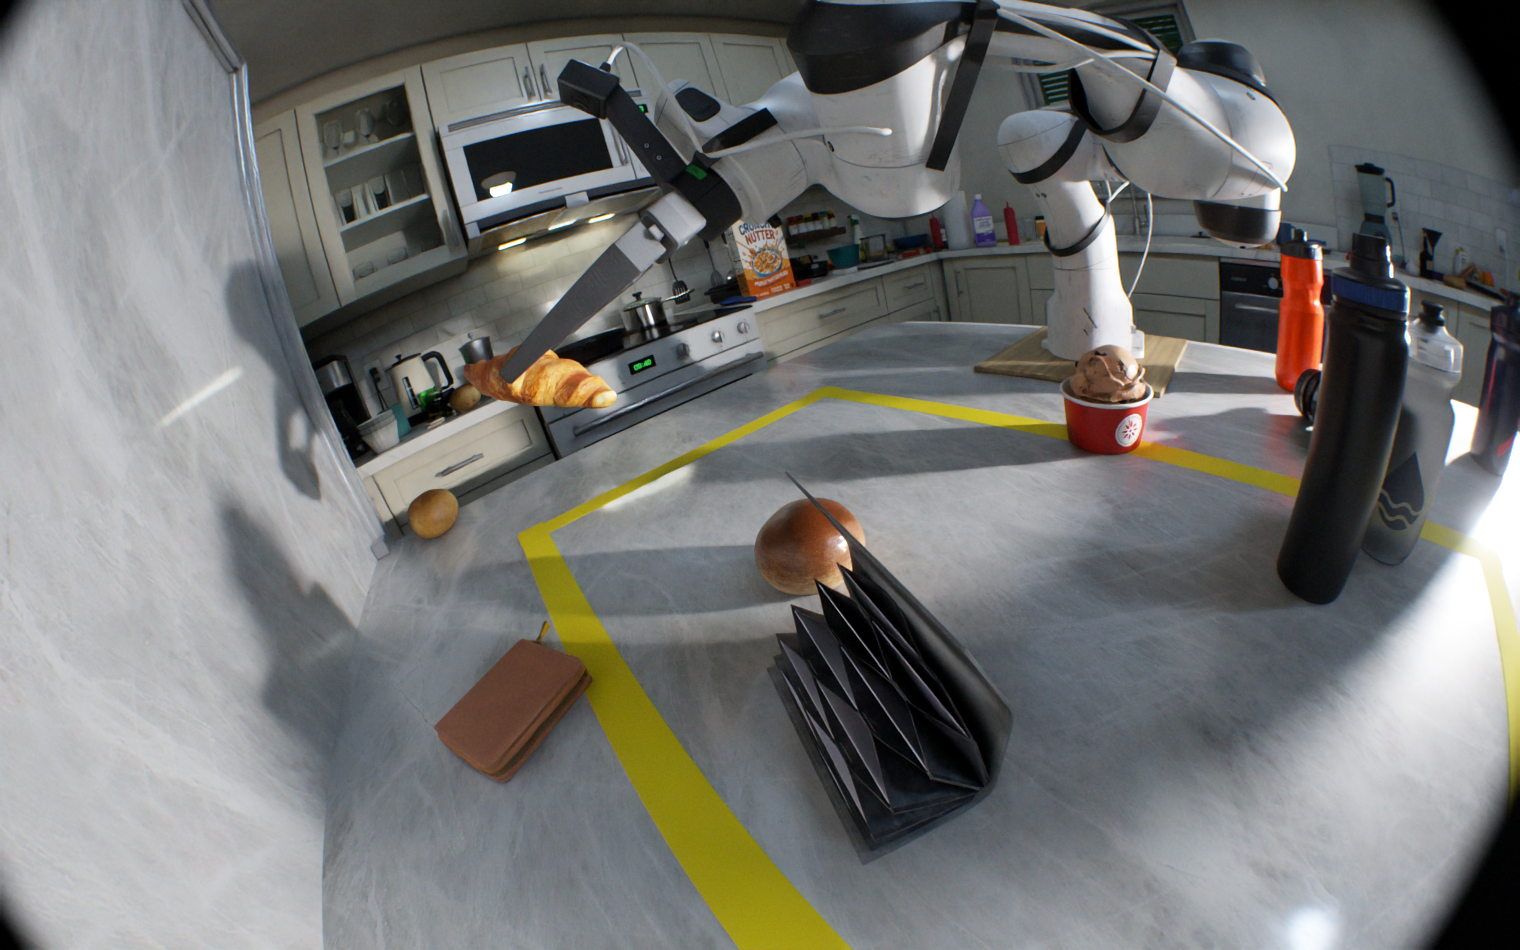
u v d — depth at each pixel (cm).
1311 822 6.3
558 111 125.6
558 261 175.0
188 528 21.9
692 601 39.1
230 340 36.3
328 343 134.0
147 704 11.3
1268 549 20.7
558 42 122.4
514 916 16.5
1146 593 24.0
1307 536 15.5
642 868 18.9
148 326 19.9
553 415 127.4
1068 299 58.8
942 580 32.8
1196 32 76.2
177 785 10.5
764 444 65.8
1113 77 16.4
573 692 31.0
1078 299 57.2
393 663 39.7
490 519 68.5
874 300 190.1
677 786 23.5
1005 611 28.1
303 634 34.3
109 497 13.3
